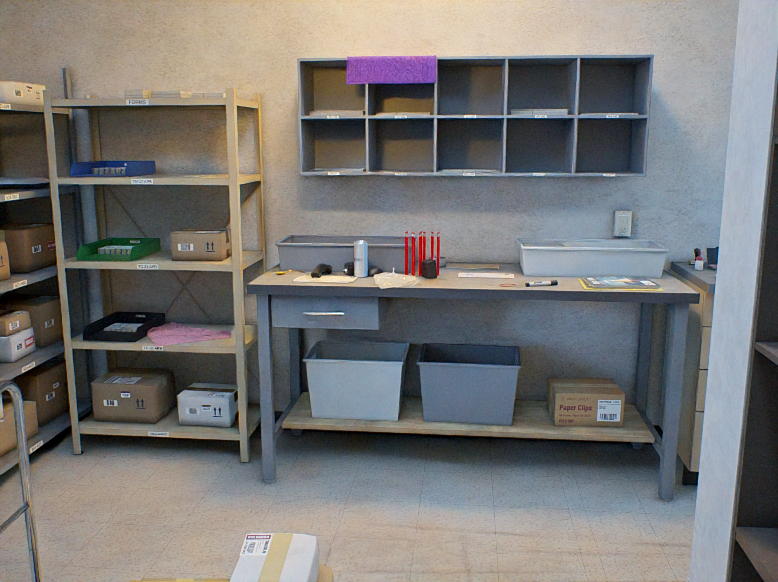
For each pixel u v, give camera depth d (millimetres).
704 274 3178
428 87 3470
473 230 3587
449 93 3465
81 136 3700
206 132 3631
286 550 1814
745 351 1339
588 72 3383
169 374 3732
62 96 3671
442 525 2919
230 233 3521
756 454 1344
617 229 3479
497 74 3427
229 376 3867
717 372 1485
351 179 3601
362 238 3586
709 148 3401
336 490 3213
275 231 3691
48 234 3605
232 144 3201
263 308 3126
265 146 3614
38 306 3551
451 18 3409
